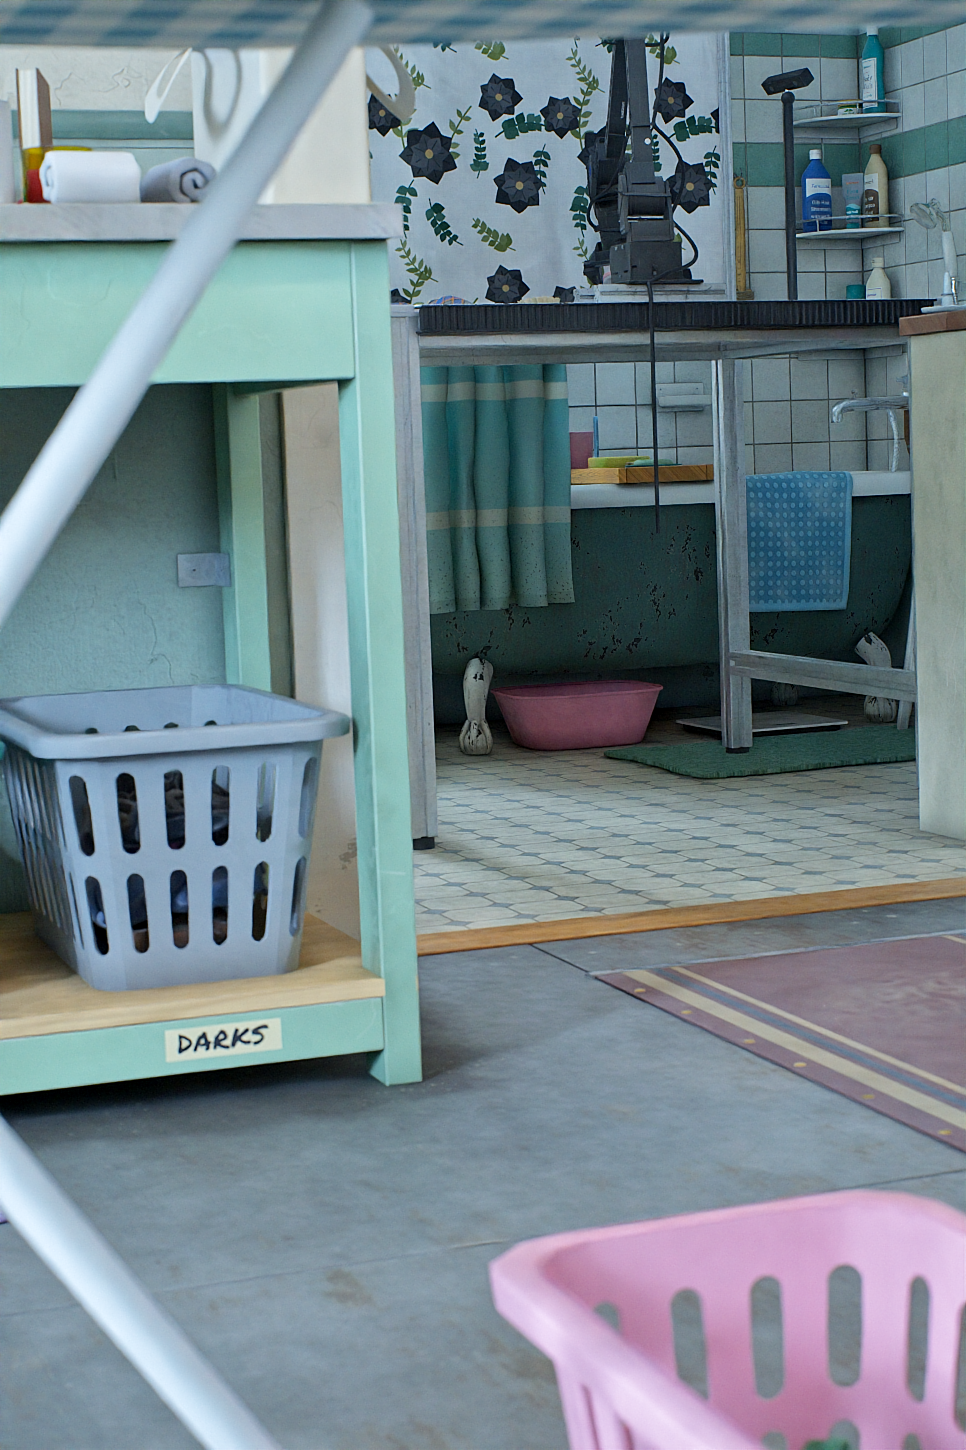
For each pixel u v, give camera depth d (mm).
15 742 2574
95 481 3033
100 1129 2446
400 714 2541
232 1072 2658
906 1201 1389
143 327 1060
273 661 3131
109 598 3052
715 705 6299
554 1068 2624
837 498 5561
